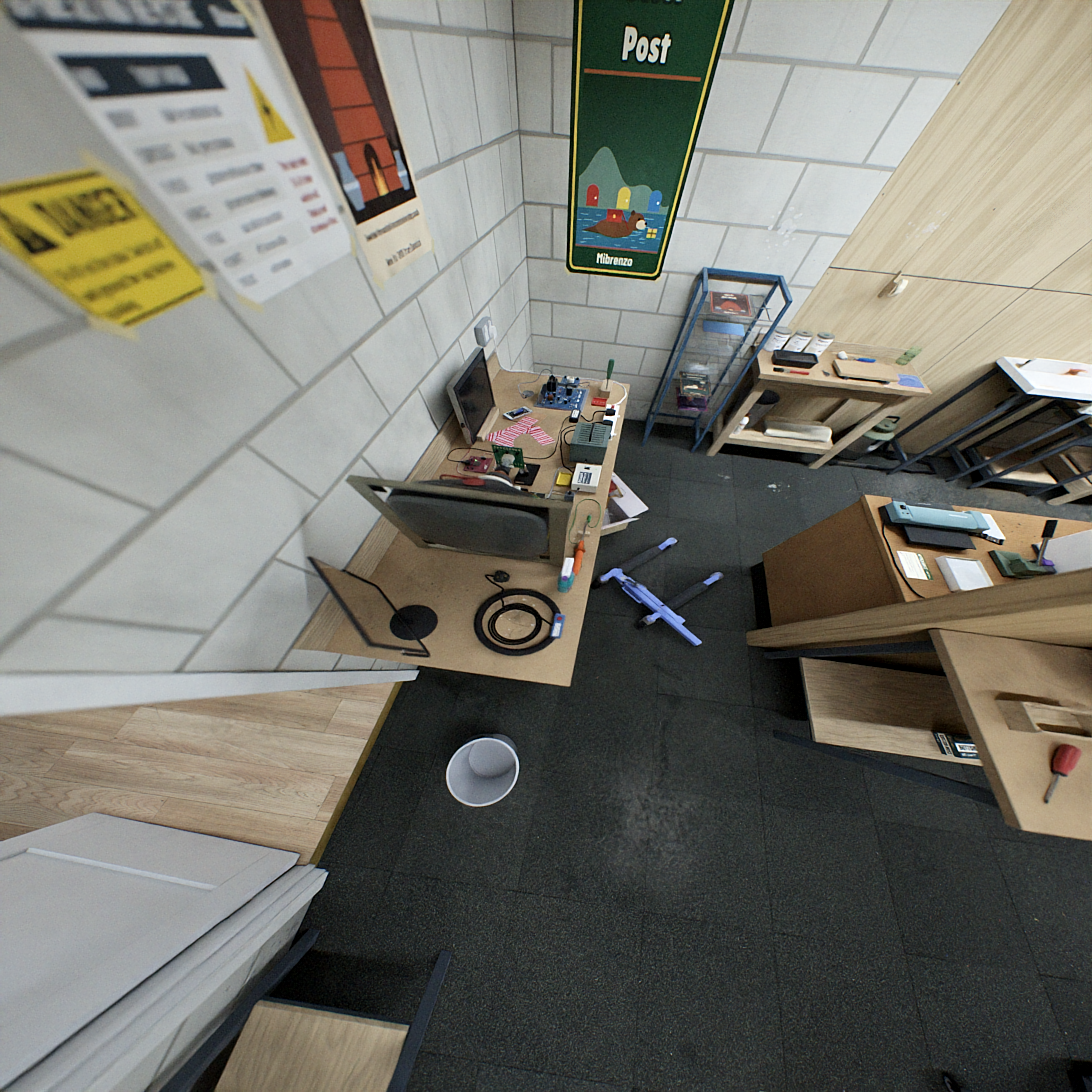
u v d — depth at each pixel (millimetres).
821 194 1409
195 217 464
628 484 2358
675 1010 1072
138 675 512
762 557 2069
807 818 1363
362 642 922
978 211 1394
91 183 374
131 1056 641
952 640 912
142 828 1215
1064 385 1766
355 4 609
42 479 389
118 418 437
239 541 630
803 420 2523
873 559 1178
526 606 1005
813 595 1425
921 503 1225
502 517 750
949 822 1380
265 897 1047
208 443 543
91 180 373
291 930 1088
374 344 850
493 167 1221
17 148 328
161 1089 698
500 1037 1026
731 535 2153
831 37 1076
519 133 1364
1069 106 1136
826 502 2359
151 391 463
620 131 1319
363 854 1237
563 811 1336
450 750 1430
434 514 777
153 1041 679
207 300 500
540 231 1657
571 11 1093
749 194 1438
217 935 898
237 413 576
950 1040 1067
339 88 615
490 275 1401
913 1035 1069
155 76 401
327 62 585
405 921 1150
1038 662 889
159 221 433
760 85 1178
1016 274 1570
